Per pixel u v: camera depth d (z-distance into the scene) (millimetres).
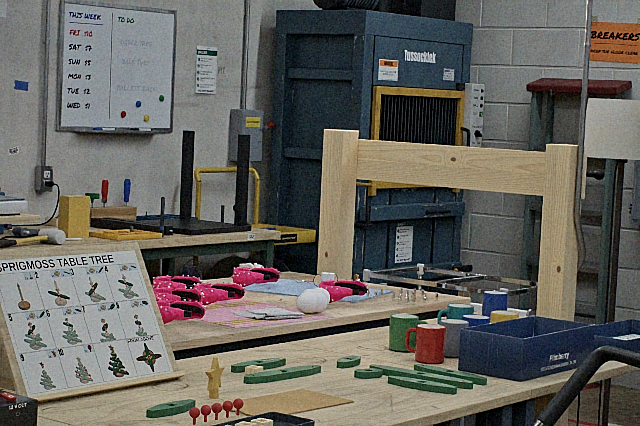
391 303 4358
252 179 7406
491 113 7825
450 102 7678
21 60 6169
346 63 7111
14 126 6170
